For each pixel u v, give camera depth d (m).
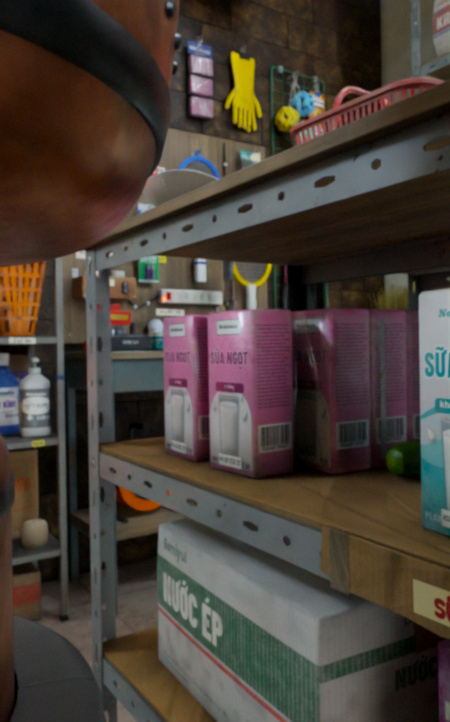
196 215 0.704
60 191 0.237
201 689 0.811
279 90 2.732
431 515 0.502
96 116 0.224
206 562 0.794
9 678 0.301
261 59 2.678
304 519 0.560
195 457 0.821
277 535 0.588
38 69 0.196
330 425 0.729
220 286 2.531
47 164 0.219
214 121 2.546
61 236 0.295
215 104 2.549
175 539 0.875
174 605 0.879
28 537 1.838
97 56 0.212
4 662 0.292
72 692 0.316
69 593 2.056
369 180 0.483
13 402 1.917
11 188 0.221
